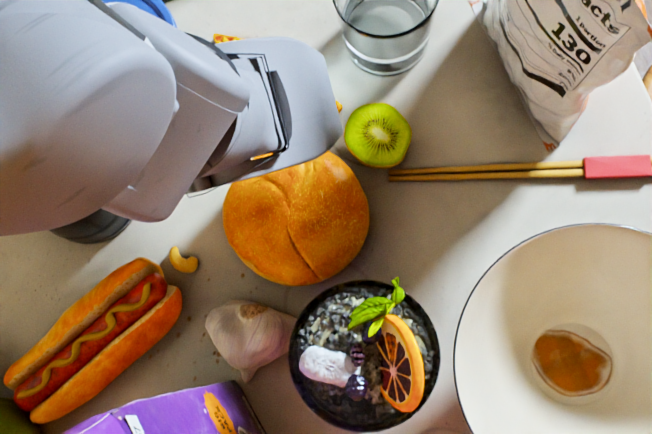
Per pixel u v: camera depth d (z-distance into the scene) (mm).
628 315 522
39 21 200
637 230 478
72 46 198
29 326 600
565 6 442
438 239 577
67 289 603
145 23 266
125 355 550
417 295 570
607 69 444
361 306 413
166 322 553
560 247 496
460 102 596
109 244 606
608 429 510
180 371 580
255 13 631
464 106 595
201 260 595
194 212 603
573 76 478
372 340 400
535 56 492
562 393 537
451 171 582
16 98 191
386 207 586
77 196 221
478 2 610
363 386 395
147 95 219
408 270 575
